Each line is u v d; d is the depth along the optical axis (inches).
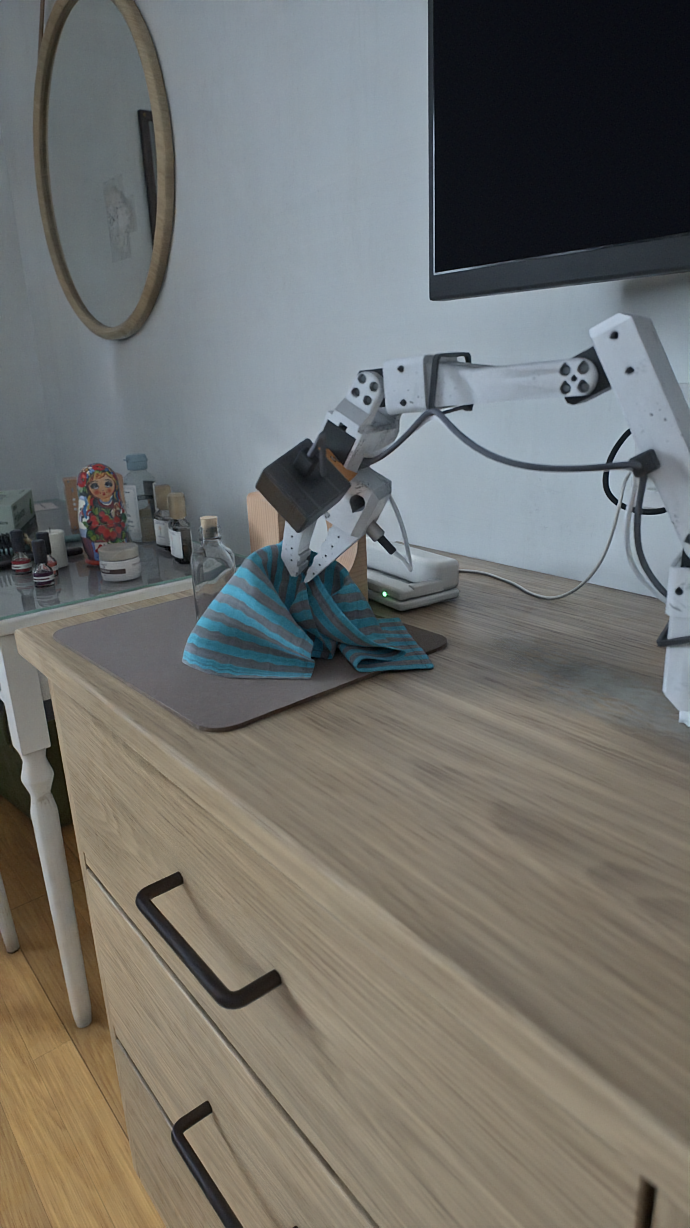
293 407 45.86
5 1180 42.10
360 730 19.85
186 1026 25.68
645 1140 9.59
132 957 28.99
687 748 18.22
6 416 77.59
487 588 31.35
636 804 16.08
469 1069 13.44
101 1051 49.81
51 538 51.01
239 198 45.32
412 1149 15.66
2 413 77.30
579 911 13.10
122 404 64.68
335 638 23.89
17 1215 40.32
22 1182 41.96
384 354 38.79
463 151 26.00
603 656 23.89
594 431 30.51
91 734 26.57
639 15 20.63
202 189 48.12
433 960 12.34
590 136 22.44
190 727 20.44
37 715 44.44
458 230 26.90
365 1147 17.31
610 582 31.51
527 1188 12.91
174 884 22.51
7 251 74.34
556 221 23.90
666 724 19.42
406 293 36.68
